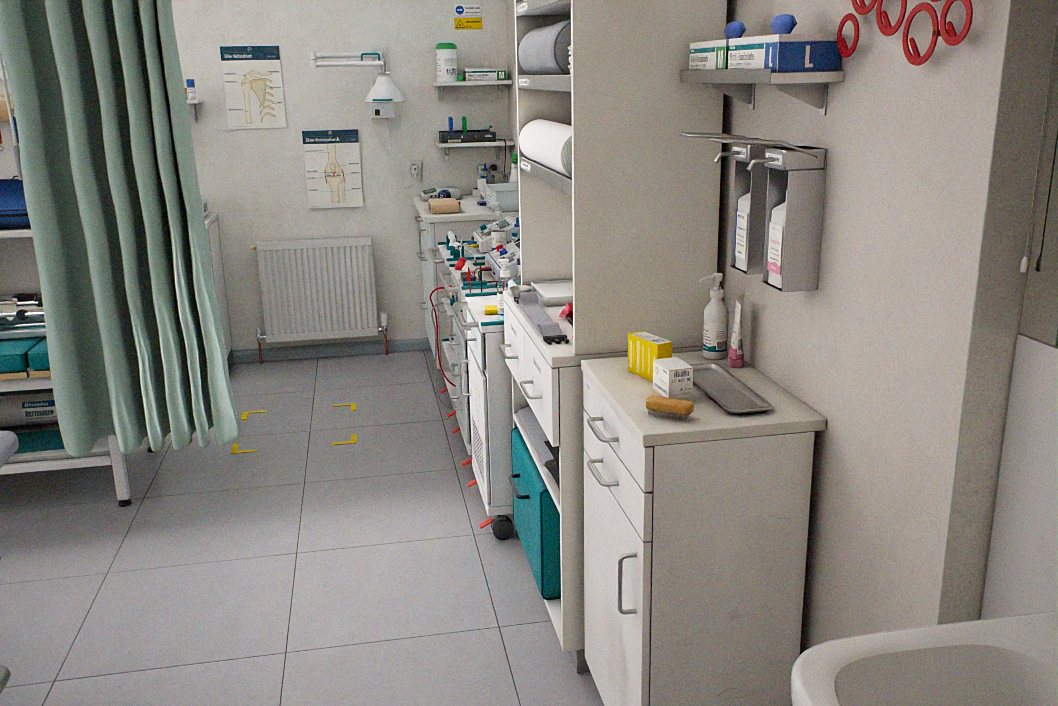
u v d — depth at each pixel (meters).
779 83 1.672
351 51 5.070
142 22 2.945
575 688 2.492
